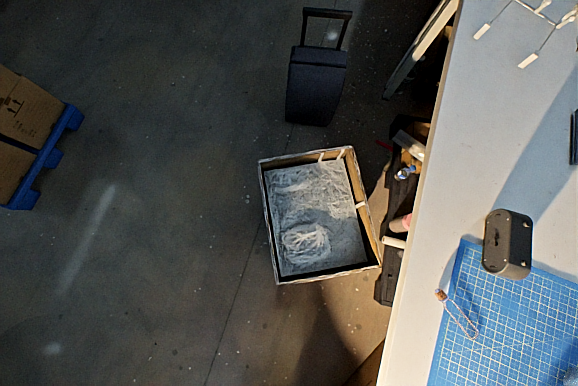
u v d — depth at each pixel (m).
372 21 2.064
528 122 0.863
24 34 2.052
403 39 2.021
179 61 1.990
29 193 1.662
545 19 0.945
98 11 2.103
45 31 2.058
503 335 0.711
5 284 1.615
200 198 1.734
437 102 0.953
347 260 1.025
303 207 1.071
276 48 2.011
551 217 0.788
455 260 0.758
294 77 1.390
